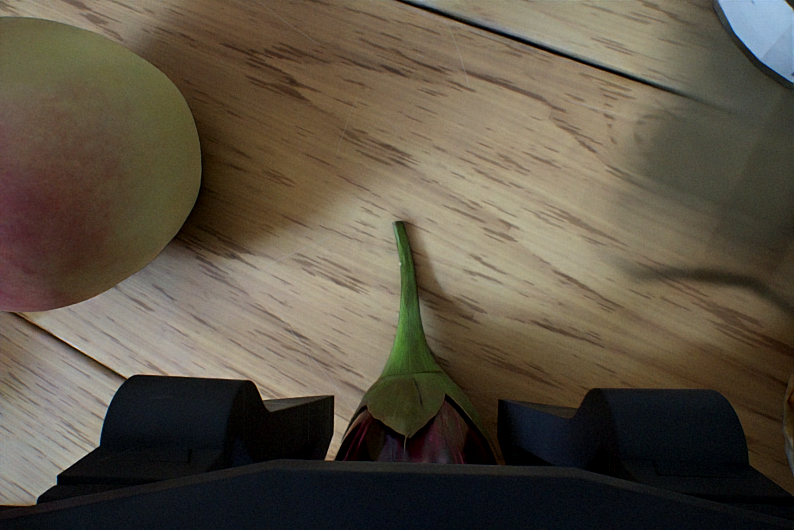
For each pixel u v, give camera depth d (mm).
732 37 158
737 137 162
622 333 173
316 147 198
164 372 220
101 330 228
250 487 61
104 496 63
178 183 177
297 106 200
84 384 231
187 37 211
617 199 172
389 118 191
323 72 196
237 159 207
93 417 231
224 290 211
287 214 203
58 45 160
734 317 165
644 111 169
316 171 199
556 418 128
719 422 101
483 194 183
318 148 198
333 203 198
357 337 197
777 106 159
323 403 164
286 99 201
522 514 61
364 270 196
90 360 232
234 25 205
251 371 210
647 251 170
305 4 197
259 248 206
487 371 185
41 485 240
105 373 229
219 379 109
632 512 60
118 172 159
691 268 167
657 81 168
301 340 203
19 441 242
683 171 166
